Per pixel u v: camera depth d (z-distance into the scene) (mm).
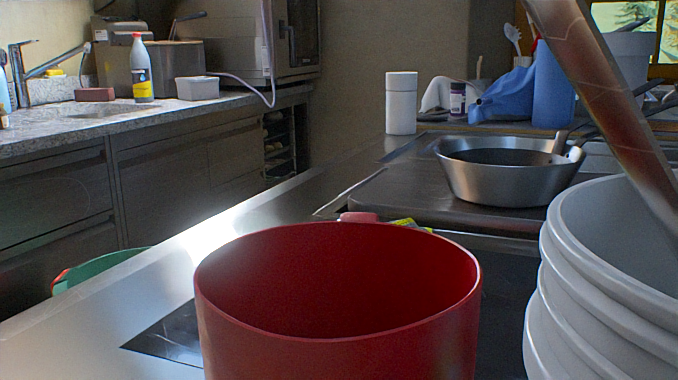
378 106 3154
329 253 345
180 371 481
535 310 194
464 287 292
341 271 348
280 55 2757
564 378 154
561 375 156
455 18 2868
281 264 337
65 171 1794
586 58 87
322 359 206
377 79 3114
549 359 164
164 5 2868
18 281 1670
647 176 100
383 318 349
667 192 97
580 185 216
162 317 574
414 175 1031
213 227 840
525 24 3032
